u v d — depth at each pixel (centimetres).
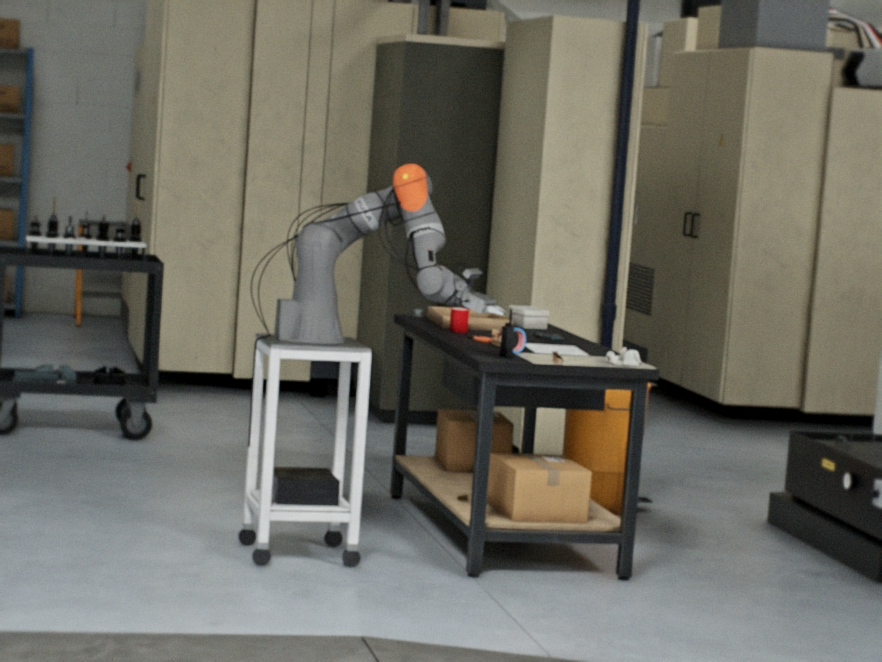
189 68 1163.2
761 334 1211.2
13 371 1006.3
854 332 1218.7
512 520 763.3
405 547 798.5
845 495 829.9
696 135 1271.8
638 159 1398.2
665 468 1034.6
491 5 1599.2
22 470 901.4
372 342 1142.7
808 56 1196.7
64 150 1540.4
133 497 858.7
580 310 1030.3
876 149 1207.8
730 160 1211.5
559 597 732.4
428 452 1030.5
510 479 767.9
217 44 1165.0
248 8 1166.4
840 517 833.6
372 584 731.3
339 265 1190.9
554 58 1011.7
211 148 1171.3
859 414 1302.5
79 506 831.8
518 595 730.8
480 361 741.2
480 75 1103.9
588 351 800.3
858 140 1204.6
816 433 893.3
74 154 1542.6
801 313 1215.2
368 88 1182.1
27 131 1483.0
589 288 1029.9
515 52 1079.0
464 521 764.0
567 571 776.4
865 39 1333.9
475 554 752.7
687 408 1270.8
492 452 864.1
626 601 733.8
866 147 1206.2
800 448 877.4
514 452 1050.3
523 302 1038.9
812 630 710.3
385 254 1118.0
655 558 812.2
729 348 1207.8
